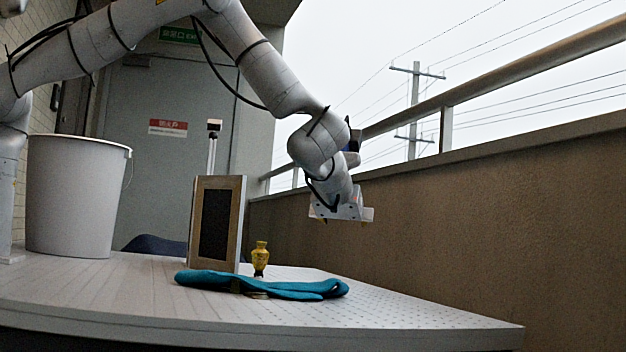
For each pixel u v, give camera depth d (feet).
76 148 3.791
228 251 3.841
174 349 1.990
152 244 7.668
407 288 4.718
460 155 3.971
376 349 2.178
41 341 1.848
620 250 2.371
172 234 13.642
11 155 2.921
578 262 2.672
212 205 4.042
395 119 5.802
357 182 6.294
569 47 3.104
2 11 5.238
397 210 5.123
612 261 2.417
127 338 1.912
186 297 2.545
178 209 13.715
